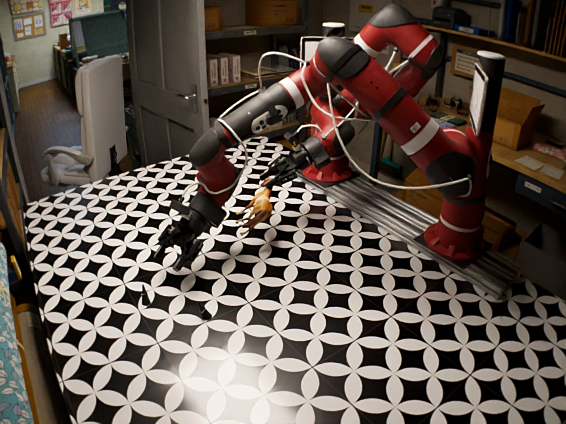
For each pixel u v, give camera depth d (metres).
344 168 1.634
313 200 1.557
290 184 1.672
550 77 1.945
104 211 1.475
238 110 1.033
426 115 0.885
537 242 2.141
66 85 6.607
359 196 1.526
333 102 1.393
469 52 2.285
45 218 1.424
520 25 1.980
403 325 0.990
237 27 2.618
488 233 2.171
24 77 8.029
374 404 0.786
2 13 7.025
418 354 0.902
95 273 1.151
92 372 0.829
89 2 8.225
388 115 0.883
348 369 0.873
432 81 2.690
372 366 0.879
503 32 1.889
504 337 0.925
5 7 7.010
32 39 7.744
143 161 2.881
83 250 1.251
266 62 3.223
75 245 1.274
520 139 1.791
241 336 0.963
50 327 0.938
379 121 0.912
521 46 1.784
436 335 0.953
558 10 1.555
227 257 1.241
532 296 1.052
